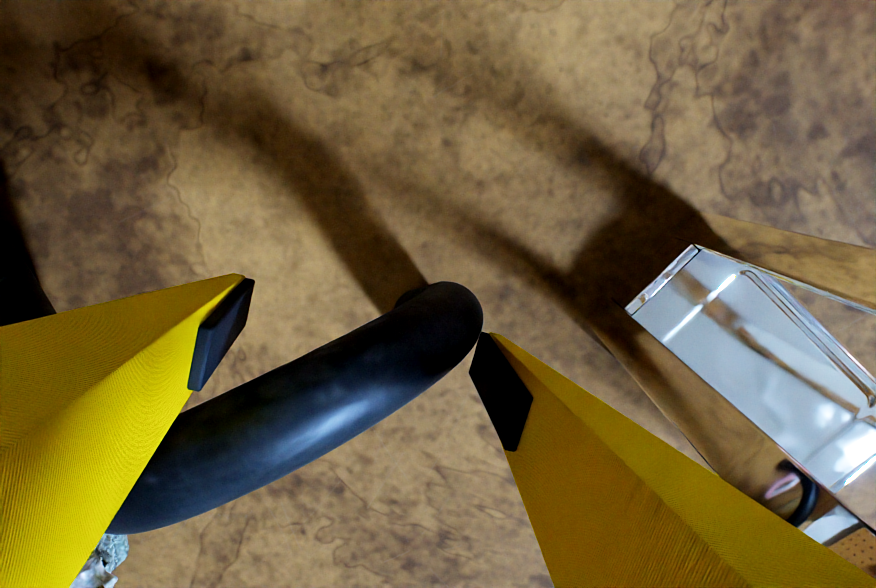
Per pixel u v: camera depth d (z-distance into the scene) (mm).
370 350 92
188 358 77
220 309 87
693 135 154
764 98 151
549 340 169
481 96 153
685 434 97
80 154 159
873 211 157
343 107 154
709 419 95
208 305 82
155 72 153
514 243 162
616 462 62
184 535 188
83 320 60
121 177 160
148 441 67
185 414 89
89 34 151
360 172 158
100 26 150
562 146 155
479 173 157
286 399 86
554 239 161
